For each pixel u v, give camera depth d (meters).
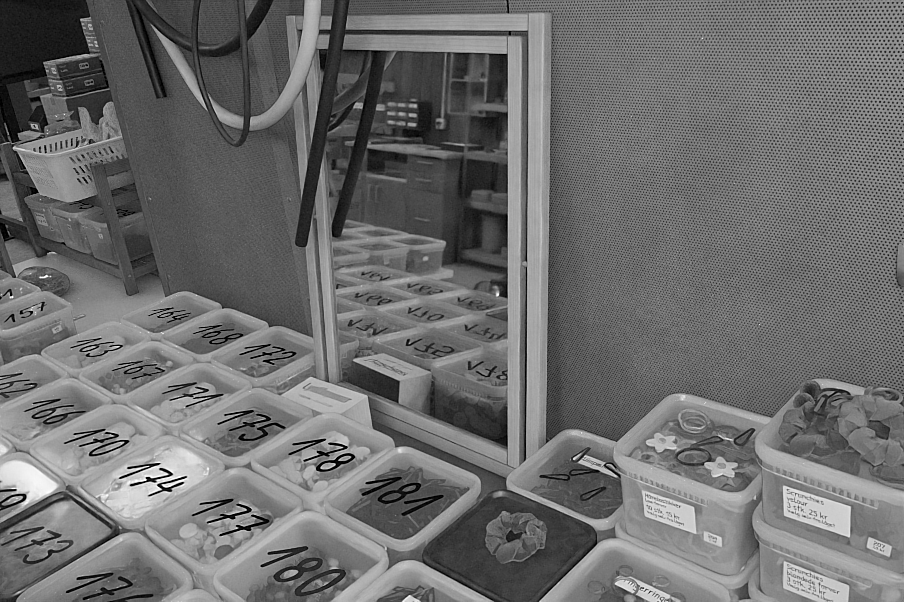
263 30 1.673
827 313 1.111
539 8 1.231
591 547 1.198
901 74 0.948
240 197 1.961
